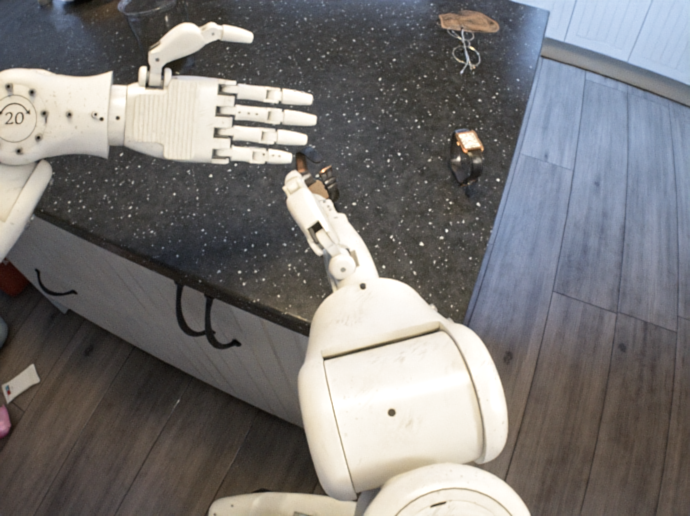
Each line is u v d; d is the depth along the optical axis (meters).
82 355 1.432
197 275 0.532
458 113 0.685
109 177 0.628
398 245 0.550
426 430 0.209
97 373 1.397
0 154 0.306
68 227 0.598
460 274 0.526
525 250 1.636
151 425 1.306
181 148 0.402
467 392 0.213
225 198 0.598
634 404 1.301
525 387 1.355
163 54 0.358
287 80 0.740
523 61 0.769
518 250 1.637
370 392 0.215
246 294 0.517
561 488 1.179
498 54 0.780
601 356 1.399
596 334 1.443
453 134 0.581
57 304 1.472
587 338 1.436
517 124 0.671
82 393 1.357
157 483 1.209
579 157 1.903
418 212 0.578
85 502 1.164
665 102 2.154
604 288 1.539
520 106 0.695
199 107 0.398
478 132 0.660
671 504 1.117
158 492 1.194
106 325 1.243
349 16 0.860
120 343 1.458
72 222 0.584
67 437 1.273
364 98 0.707
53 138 0.324
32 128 0.312
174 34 0.351
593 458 1.220
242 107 0.424
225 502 0.858
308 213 0.313
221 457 1.257
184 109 0.391
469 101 0.701
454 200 0.588
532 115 2.058
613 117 2.064
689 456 1.191
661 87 2.154
